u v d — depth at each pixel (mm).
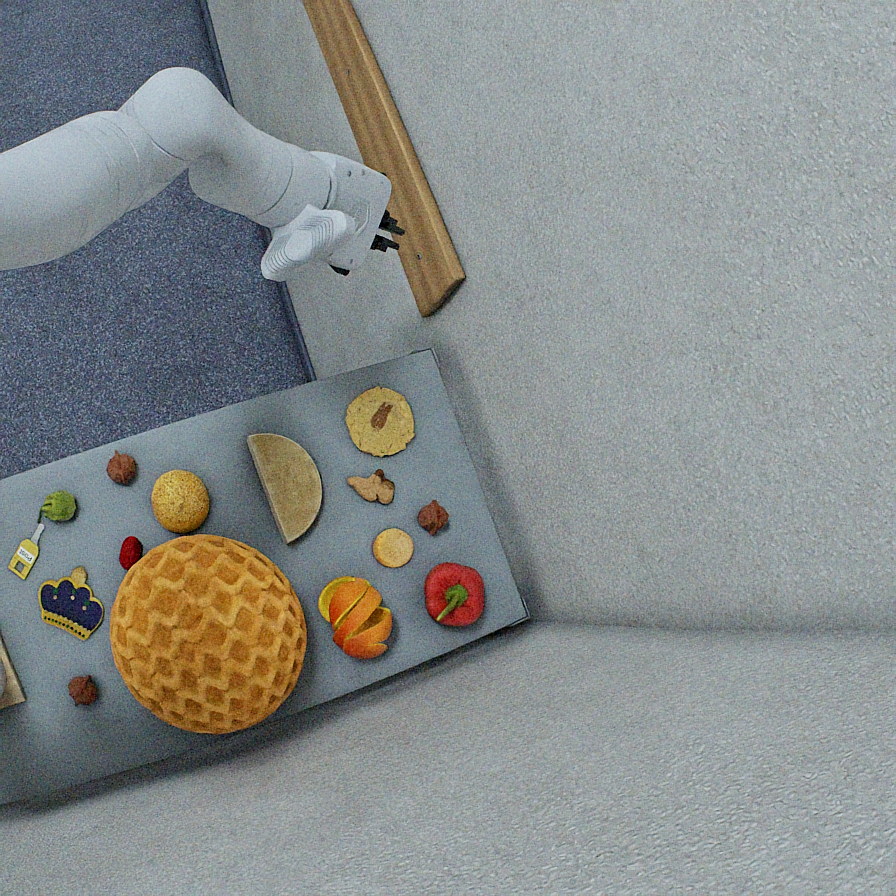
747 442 516
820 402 436
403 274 1038
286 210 519
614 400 665
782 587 516
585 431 727
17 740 653
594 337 663
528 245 715
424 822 429
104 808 627
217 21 1745
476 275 837
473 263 835
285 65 1266
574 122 578
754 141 411
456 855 366
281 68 1295
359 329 1303
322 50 1013
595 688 592
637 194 541
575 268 655
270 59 1350
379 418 887
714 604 605
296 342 1760
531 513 894
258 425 843
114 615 641
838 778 276
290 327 1776
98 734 694
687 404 570
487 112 696
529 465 861
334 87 1063
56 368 1543
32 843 530
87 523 744
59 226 277
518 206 707
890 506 397
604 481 721
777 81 370
